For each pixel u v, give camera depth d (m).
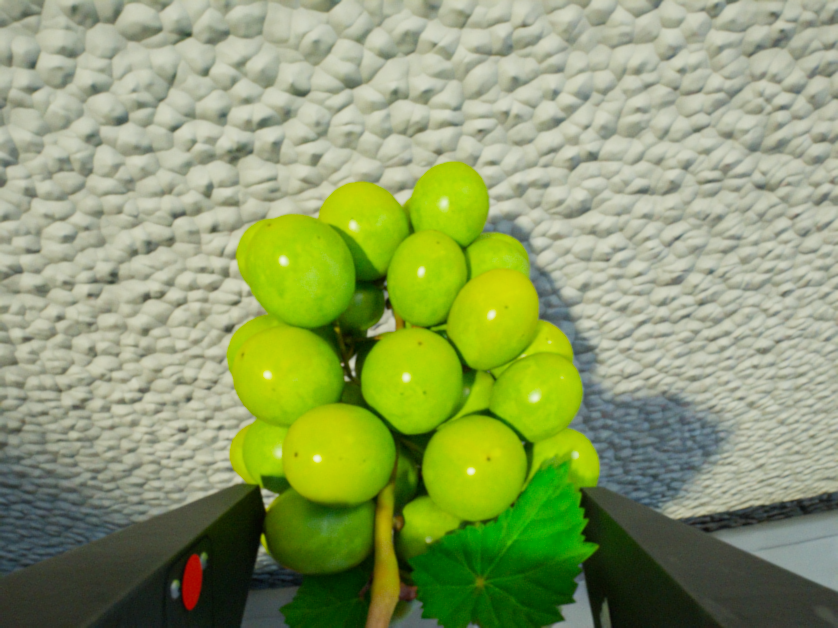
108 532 0.393
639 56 0.211
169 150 0.214
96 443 0.325
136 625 0.078
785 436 0.417
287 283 0.135
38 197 0.219
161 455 0.339
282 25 0.189
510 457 0.129
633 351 0.326
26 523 0.375
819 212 0.273
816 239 0.285
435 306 0.151
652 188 0.252
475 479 0.126
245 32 0.189
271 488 0.150
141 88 0.197
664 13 0.201
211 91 0.201
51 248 0.235
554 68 0.211
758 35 0.209
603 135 0.232
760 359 0.347
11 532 0.381
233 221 0.238
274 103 0.207
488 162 0.234
